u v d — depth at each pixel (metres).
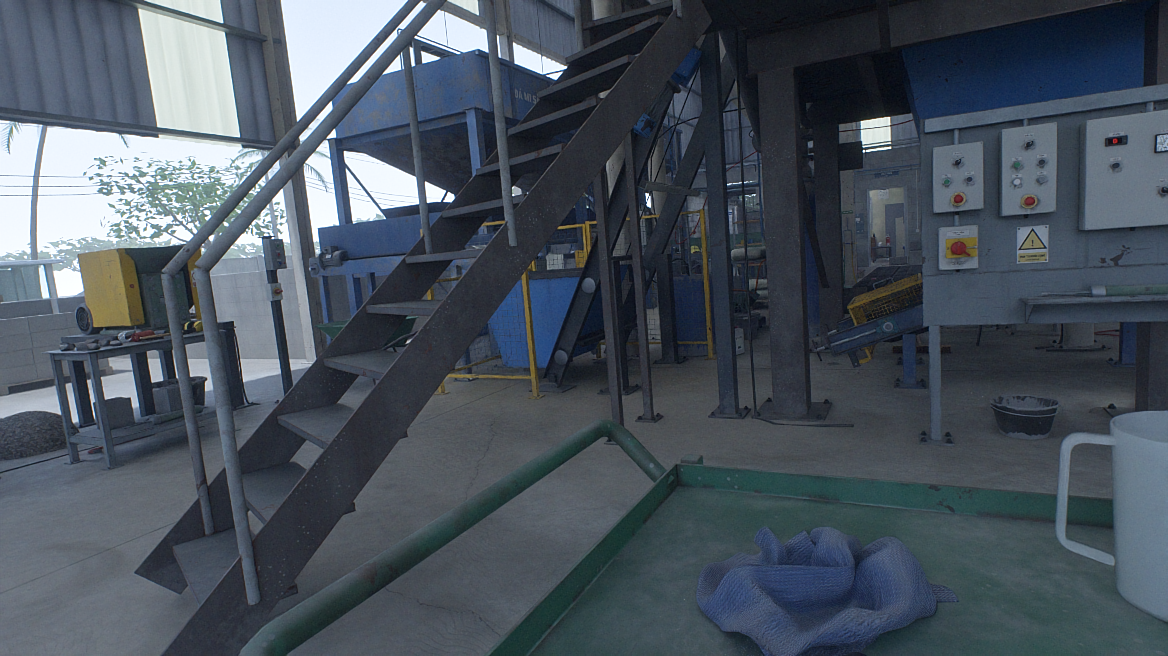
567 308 5.232
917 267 11.362
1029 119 2.859
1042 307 2.942
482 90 6.959
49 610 2.268
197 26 6.853
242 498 1.785
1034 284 2.942
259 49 7.487
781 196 3.749
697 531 0.716
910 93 4.282
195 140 6.828
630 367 5.918
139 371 4.854
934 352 3.174
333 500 1.957
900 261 15.487
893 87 5.468
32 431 4.556
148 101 6.387
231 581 1.785
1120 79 3.679
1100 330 5.810
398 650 1.860
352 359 2.482
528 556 2.373
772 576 0.539
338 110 1.905
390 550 0.501
